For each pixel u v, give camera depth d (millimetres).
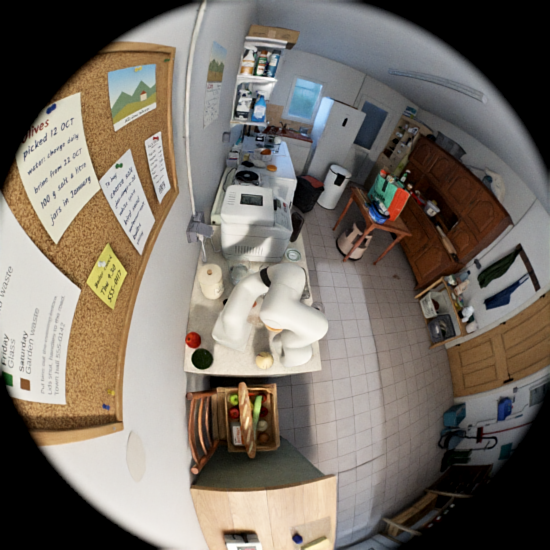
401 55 447
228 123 1081
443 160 1617
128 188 225
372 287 2231
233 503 342
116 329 231
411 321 2101
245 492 386
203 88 390
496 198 930
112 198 189
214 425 838
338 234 2604
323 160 2762
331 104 1877
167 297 515
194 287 836
